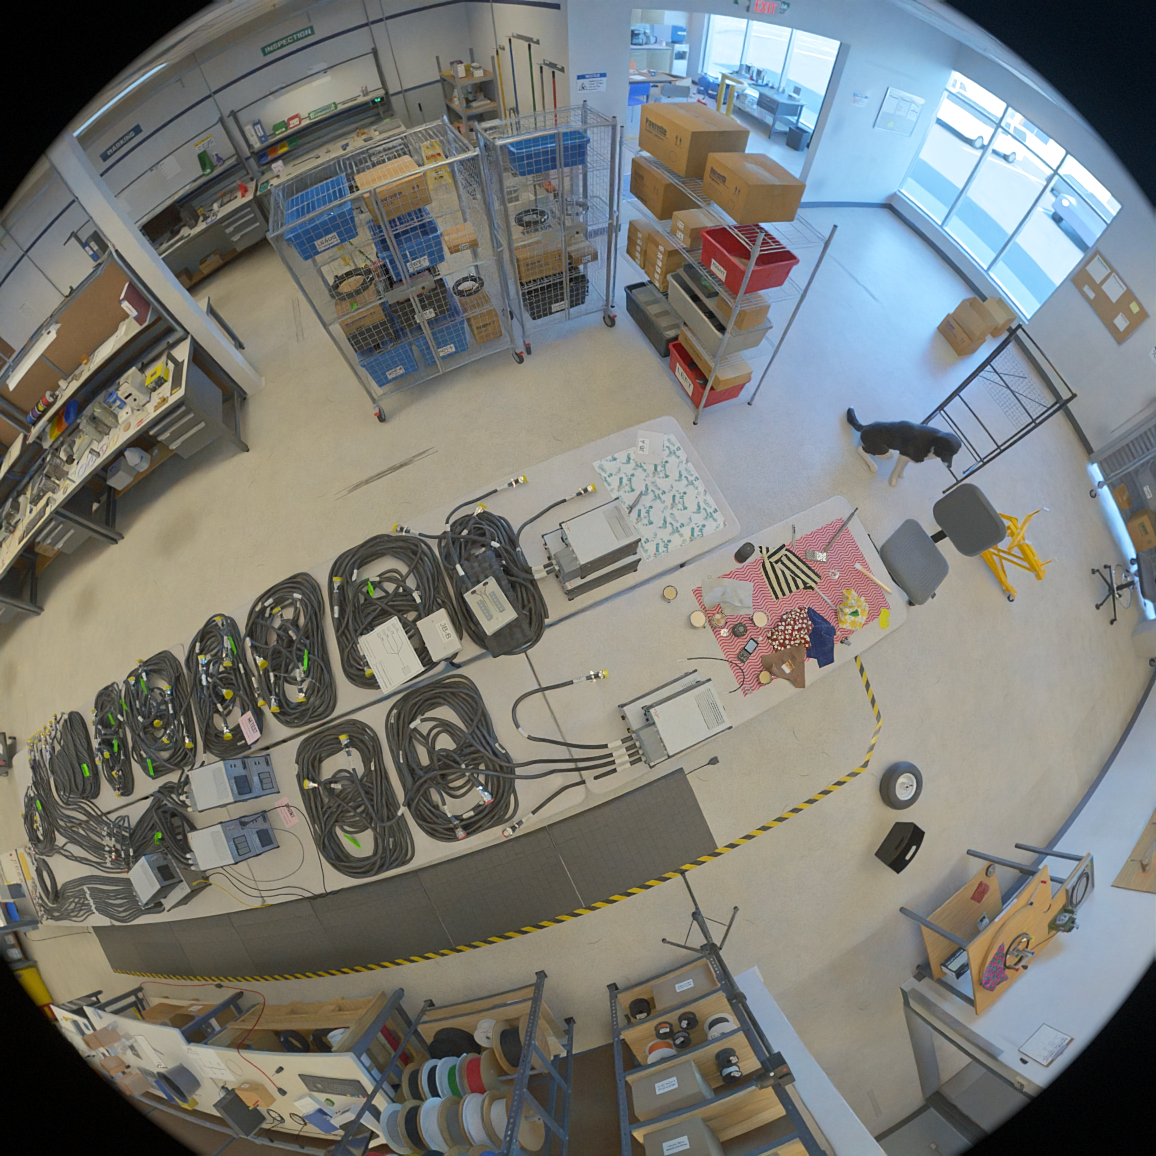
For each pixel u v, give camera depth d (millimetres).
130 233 1440
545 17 1672
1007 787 2362
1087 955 944
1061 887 1470
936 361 3347
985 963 1353
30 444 2013
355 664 1946
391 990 2142
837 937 2187
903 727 2540
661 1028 1633
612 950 2243
